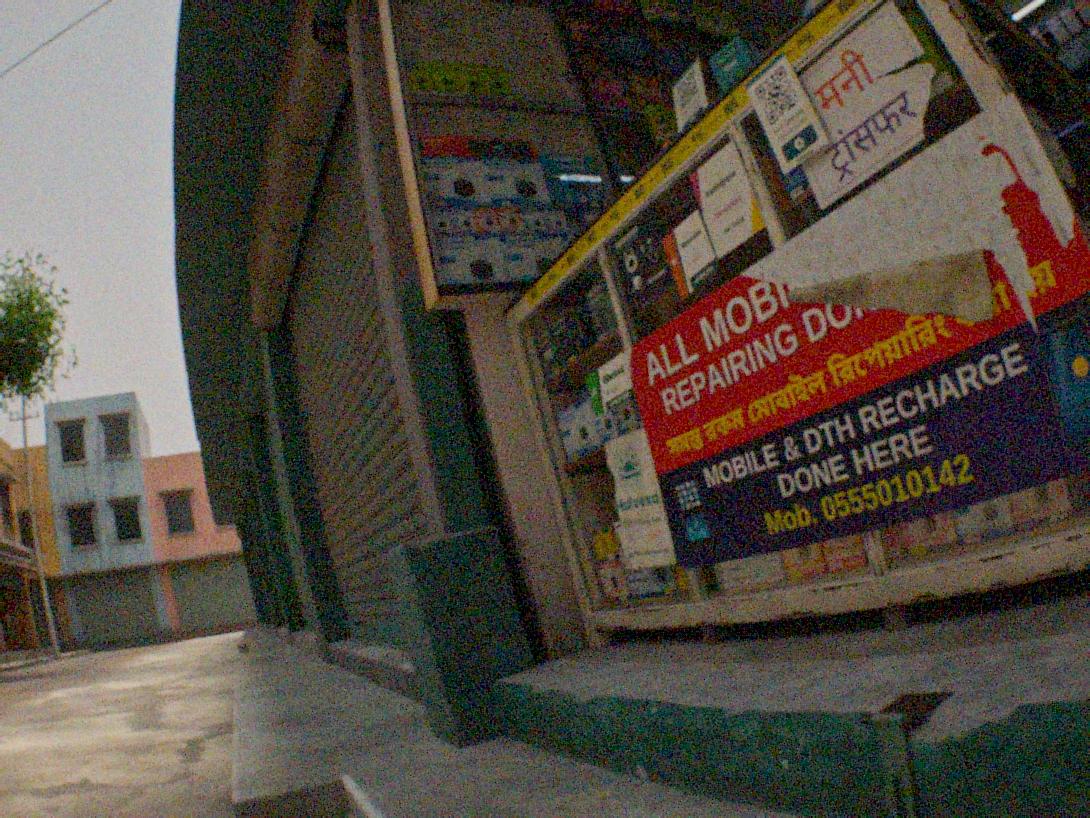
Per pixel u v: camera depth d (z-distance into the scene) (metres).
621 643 1.682
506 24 2.306
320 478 4.046
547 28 2.361
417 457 1.795
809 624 1.234
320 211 3.299
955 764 0.526
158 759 2.099
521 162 2.049
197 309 5.199
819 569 1.082
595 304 1.630
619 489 1.565
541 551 1.782
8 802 1.266
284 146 2.748
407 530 2.485
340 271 2.970
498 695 1.507
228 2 2.403
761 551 1.177
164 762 2.044
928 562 0.890
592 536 1.832
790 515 1.111
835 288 0.964
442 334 1.836
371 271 2.517
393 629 2.968
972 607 0.896
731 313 1.179
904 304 0.875
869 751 0.622
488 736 1.503
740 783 0.808
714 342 1.226
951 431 0.834
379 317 2.468
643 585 1.605
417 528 2.374
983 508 0.846
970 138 0.740
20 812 1.195
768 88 1.027
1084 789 0.393
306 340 3.951
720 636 1.333
